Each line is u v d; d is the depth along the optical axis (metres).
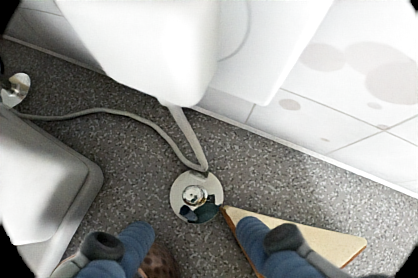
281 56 0.061
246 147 0.241
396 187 0.225
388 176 0.212
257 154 0.239
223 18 0.056
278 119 0.199
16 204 0.110
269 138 0.244
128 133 0.243
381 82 0.107
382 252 0.203
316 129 0.187
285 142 0.240
